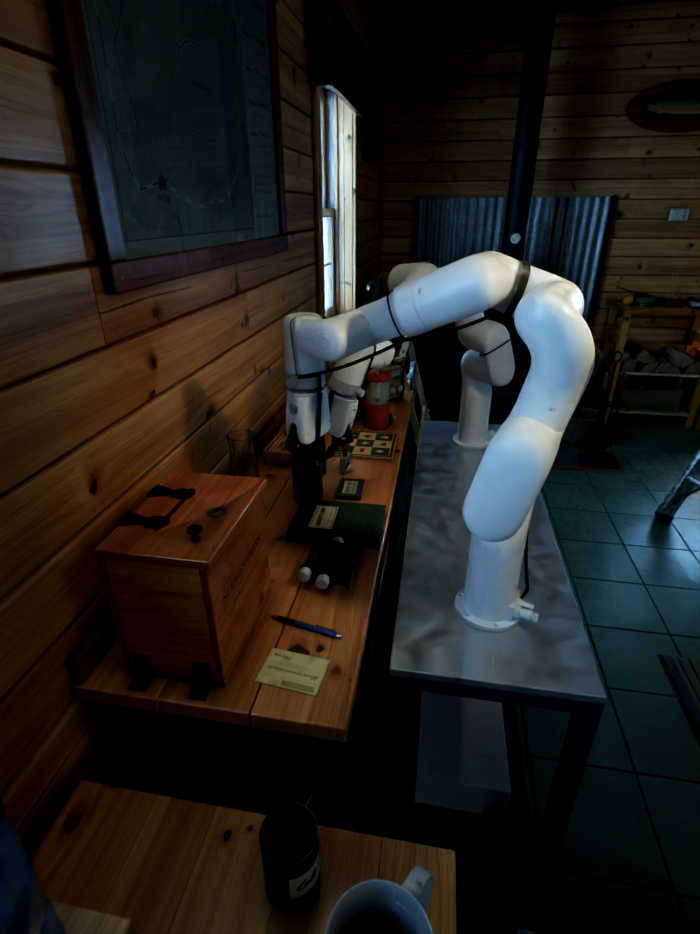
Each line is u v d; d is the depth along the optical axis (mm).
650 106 3462
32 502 724
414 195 3989
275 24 1461
